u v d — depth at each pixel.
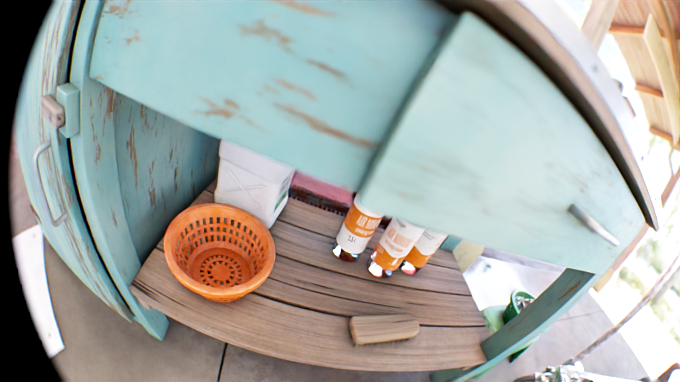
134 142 0.179
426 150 0.143
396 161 0.142
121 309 0.154
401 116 0.136
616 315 1.760
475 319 0.609
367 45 0.125
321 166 0.157
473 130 0.142
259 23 0.102
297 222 0.608
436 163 0.148
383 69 0.134
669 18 0.645
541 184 0.176
